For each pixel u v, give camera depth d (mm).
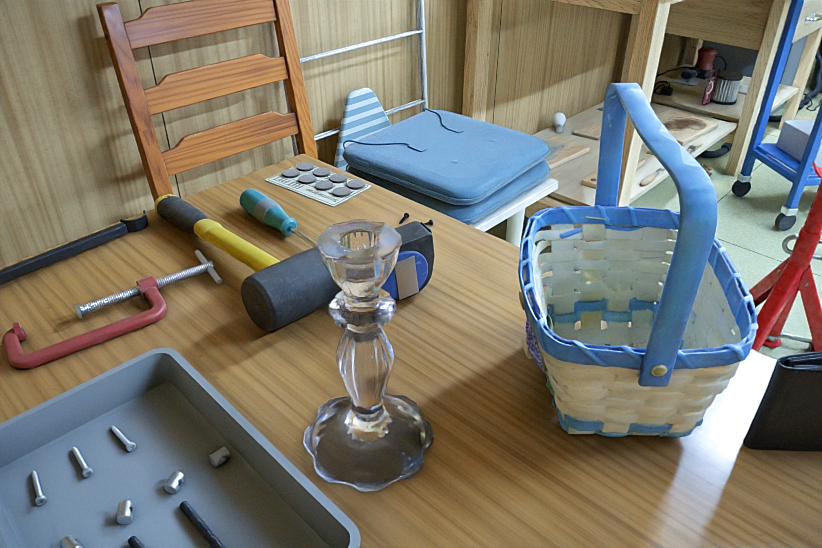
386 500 443
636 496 445
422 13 1756
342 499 444
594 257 568
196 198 829
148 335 594
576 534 420
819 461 469
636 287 574
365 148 1464
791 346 1717
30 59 1124
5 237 1212
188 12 1238
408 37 1805
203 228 708
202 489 445
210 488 446
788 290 1587
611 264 568
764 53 2358
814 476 457
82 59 1190
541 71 2386
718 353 399
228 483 450
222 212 797
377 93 1803
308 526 419
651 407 448
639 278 569
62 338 590
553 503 441
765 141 2964
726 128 2496
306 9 1517
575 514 433
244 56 1353
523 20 2177
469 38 1910
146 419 500
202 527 412
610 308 589
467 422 504
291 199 827
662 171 2149
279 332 598
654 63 1596
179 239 742
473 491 449
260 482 450
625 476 460
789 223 2230
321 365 560
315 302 596
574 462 471
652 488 450
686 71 2996
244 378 546
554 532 422
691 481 455
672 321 377
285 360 565
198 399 499
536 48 2302
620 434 476
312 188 851
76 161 1258
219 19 1286
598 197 544
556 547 412
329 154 1760
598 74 2728
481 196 1322
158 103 1242
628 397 443
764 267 2050
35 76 1141
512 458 474
